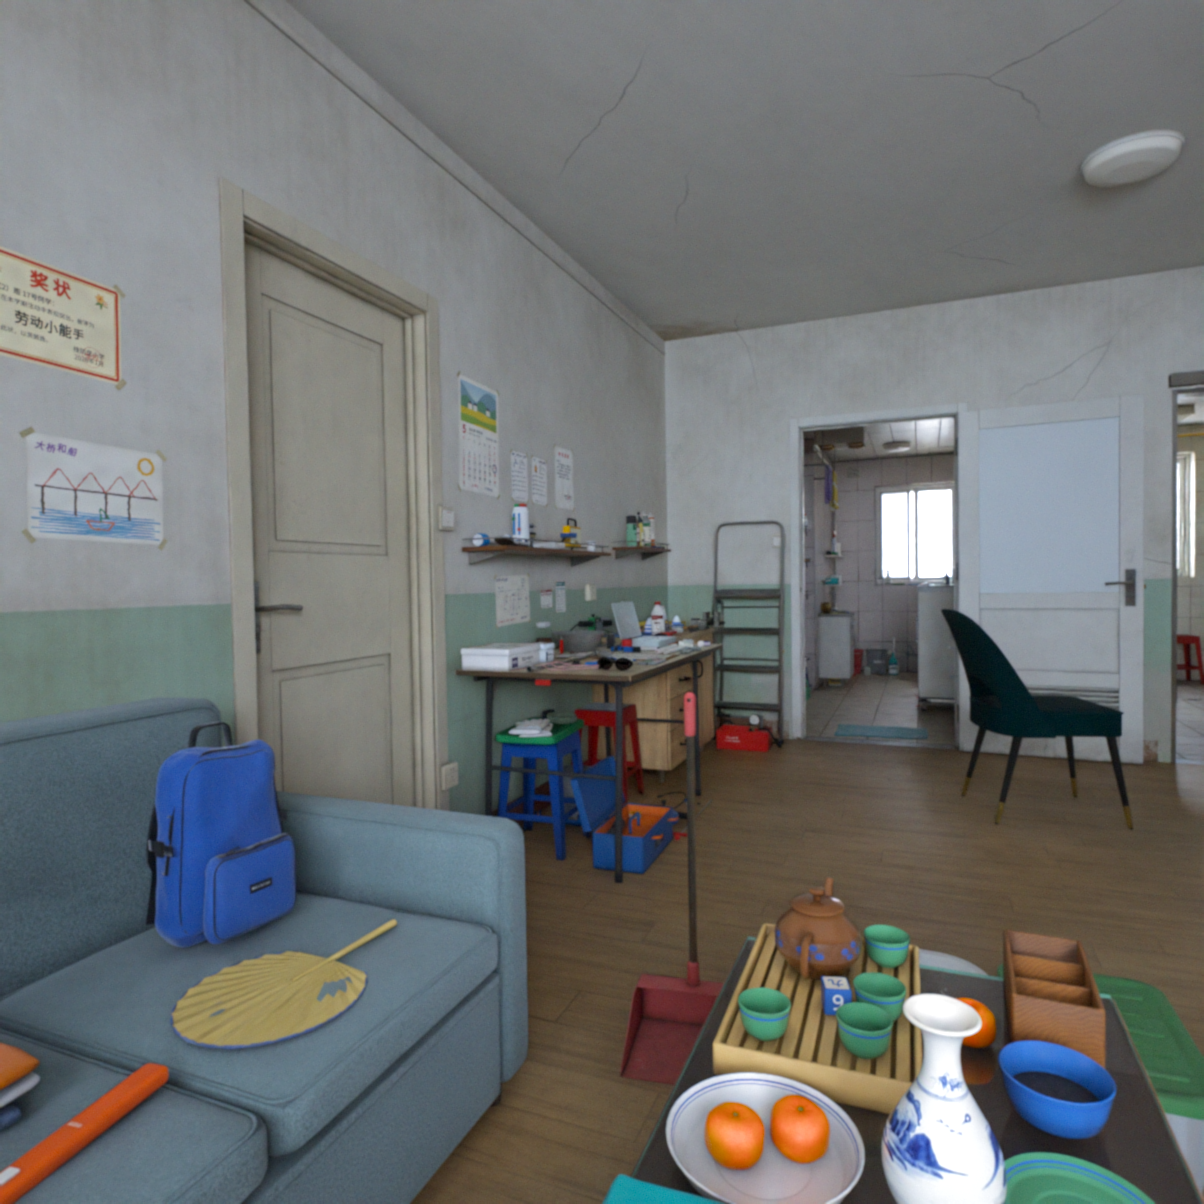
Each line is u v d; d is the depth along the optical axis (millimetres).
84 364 1641
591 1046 1766
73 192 1622
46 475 1568
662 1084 1629
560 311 3801
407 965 1305
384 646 2672
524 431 3452
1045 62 2481
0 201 1493
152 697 1783
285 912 1448
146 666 1769
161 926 1350
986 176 3187
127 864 1503
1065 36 2362
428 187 2789
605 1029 1832
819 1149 795
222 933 1336
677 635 4151
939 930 2313
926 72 2521
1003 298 4530
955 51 2422
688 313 4774
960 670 4610
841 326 4882
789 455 5031
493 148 2921
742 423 5142
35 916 1346
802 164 3071
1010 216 3548
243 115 2030
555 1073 1671
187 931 1354
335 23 2257
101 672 1672
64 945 1389
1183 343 4205
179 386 1851
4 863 1290
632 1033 1762
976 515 4547
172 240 1836
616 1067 1688
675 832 3196
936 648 5925
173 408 1836
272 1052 1073
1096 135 2901
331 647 2433
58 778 1384
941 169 3126
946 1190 651
